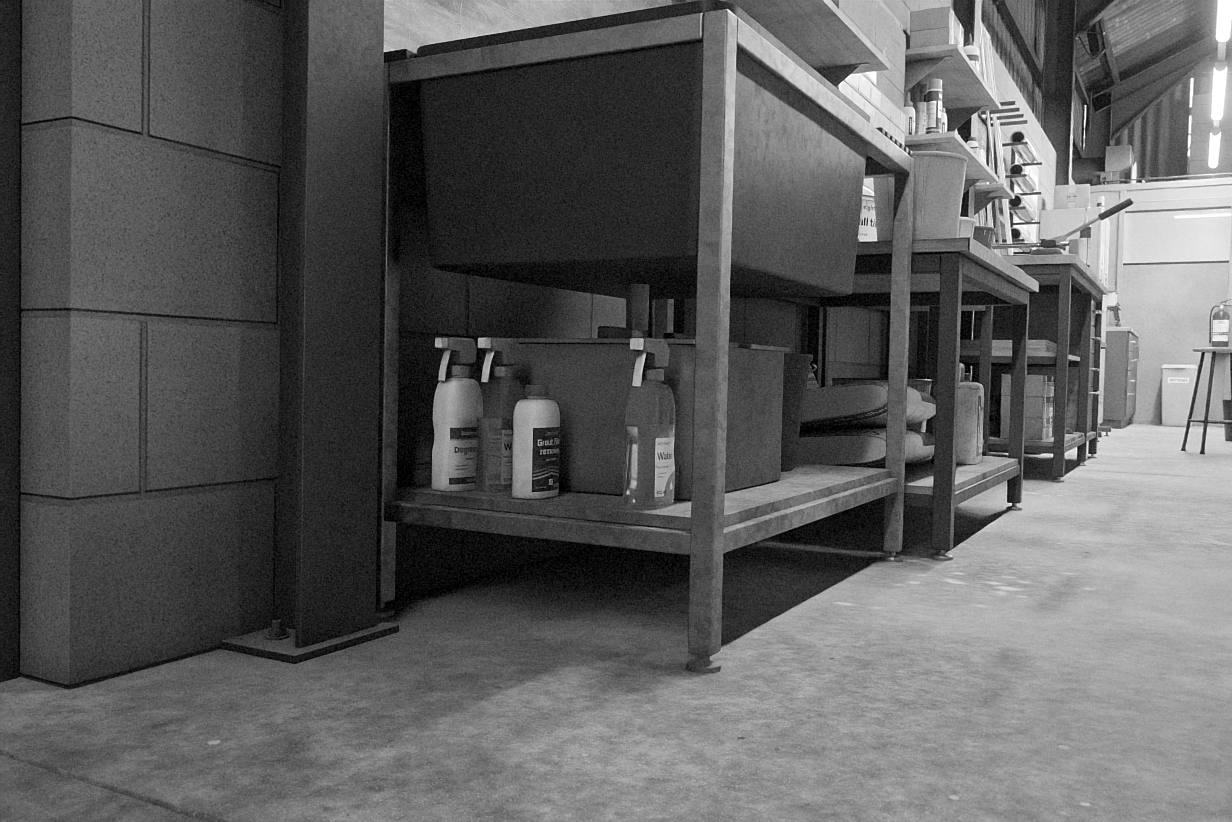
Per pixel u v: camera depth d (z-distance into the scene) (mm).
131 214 1316
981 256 2383
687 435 1609
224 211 1441
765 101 1525
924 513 3125
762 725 1194
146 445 1347
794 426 2163
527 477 1590
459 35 1846
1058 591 2000
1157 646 1596
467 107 1580
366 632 1525
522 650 1492
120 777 1003
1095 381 5582
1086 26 9313
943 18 4428
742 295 2058
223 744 1096
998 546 2530
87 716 1174
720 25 1372
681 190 1423
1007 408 4344
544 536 1523
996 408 4675
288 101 1519
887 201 2414
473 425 1697
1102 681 1401
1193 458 5760
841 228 1894
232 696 1256
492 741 1123
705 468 1394
